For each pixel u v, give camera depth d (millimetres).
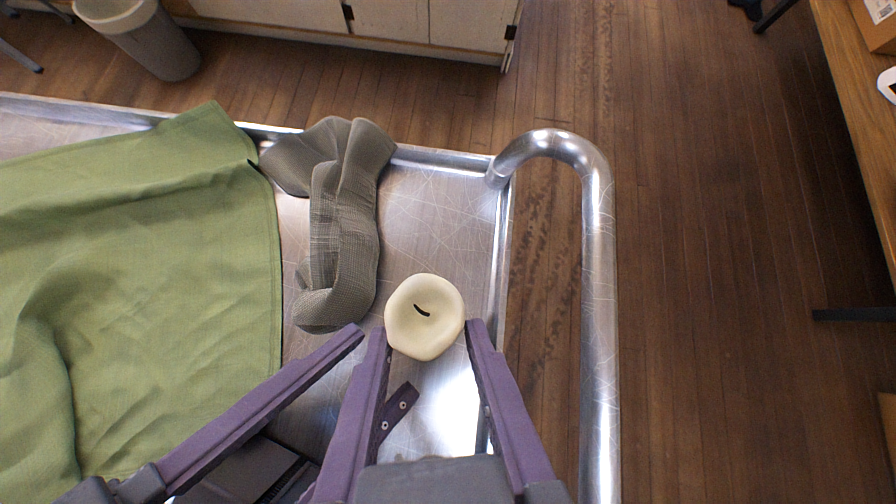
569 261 1092
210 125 291
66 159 298
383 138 278
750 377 991
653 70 1352
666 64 1364
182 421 234
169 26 1141
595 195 204
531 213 1142
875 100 1059
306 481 205
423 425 239
